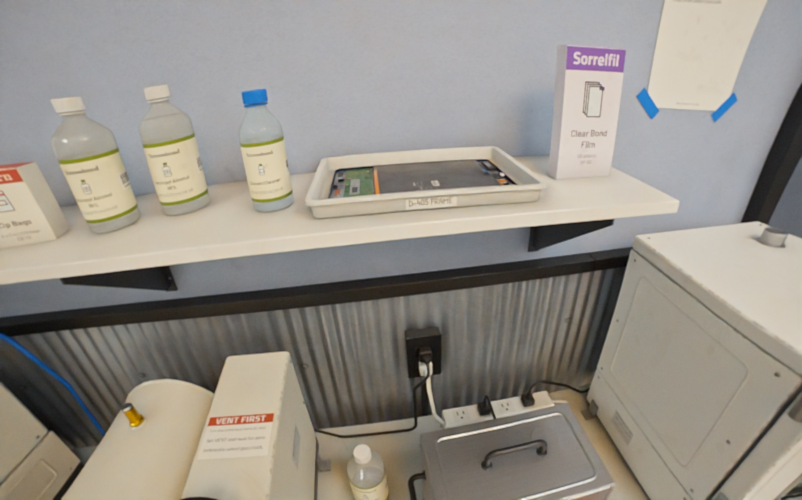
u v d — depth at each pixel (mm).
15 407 587
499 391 926
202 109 541
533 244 746
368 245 699
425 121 607
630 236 781
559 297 802
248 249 398
